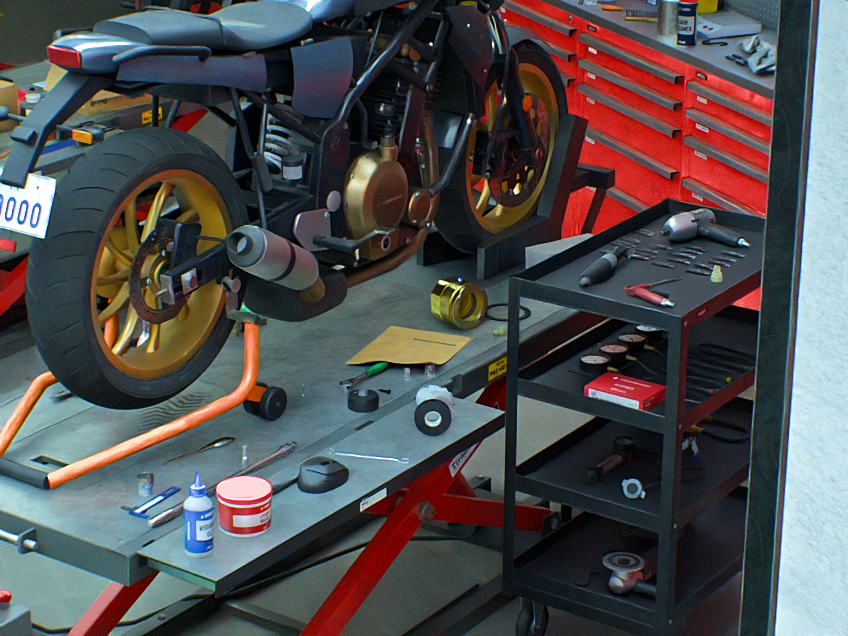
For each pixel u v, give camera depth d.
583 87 7.840
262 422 4.766
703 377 5.218
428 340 5.233
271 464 4.557
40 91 7.597
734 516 5.642
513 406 5.127
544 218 5.848
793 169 2.574
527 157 5.683
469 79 5.300
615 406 4.961
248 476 4.299
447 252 5.784
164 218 4.617
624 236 5.435
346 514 4.390
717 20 7.460
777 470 2.715
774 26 7.520
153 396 4.663
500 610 5.568
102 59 4.330
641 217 5.498
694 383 5.182
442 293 5.293
